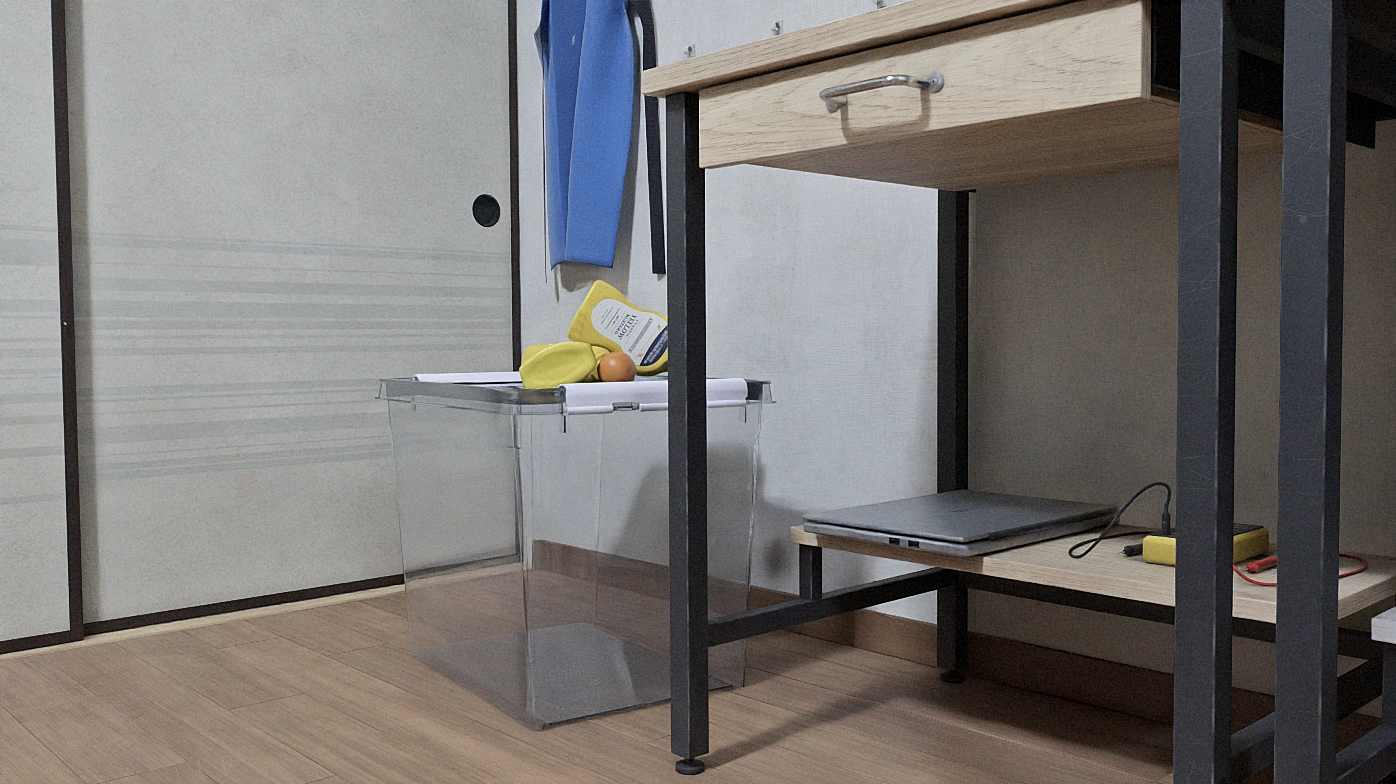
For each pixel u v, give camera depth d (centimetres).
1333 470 78.0
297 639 182.1
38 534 176.2
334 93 209.0
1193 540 83.5
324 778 124.6
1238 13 82.5
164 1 189.1
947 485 156.1
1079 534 131.3
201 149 193.7
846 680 158.5
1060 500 142.5
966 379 156.2
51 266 176.5
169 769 127.5
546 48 226.8
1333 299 77.2
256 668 166.3
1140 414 141.7
